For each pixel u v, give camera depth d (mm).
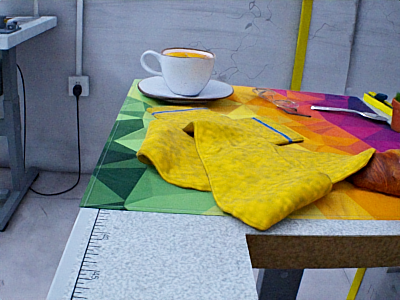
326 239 372
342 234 371
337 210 409
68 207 1741
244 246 346
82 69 1821
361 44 1820
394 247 381
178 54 703
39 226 1590
